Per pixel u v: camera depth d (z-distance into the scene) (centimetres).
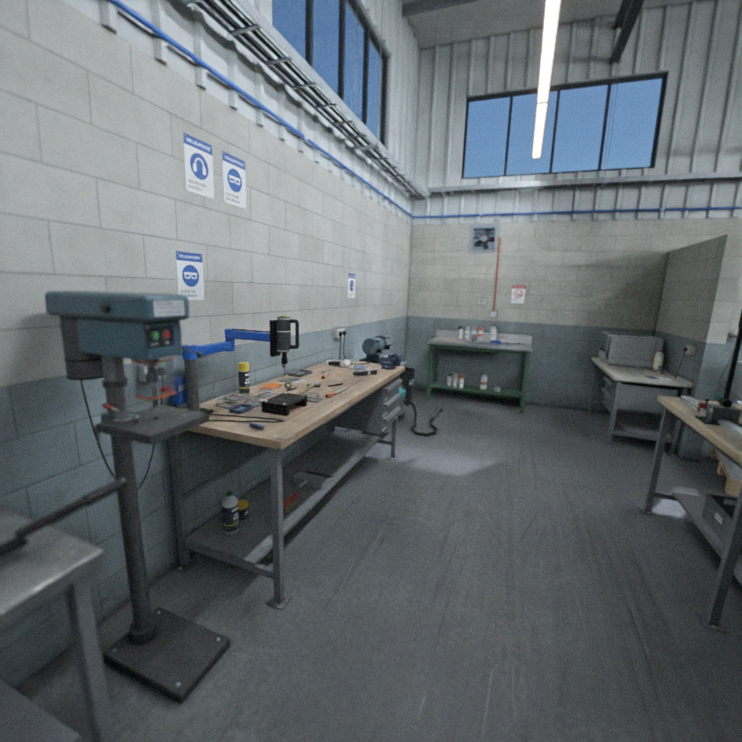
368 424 319.7
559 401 554.9
